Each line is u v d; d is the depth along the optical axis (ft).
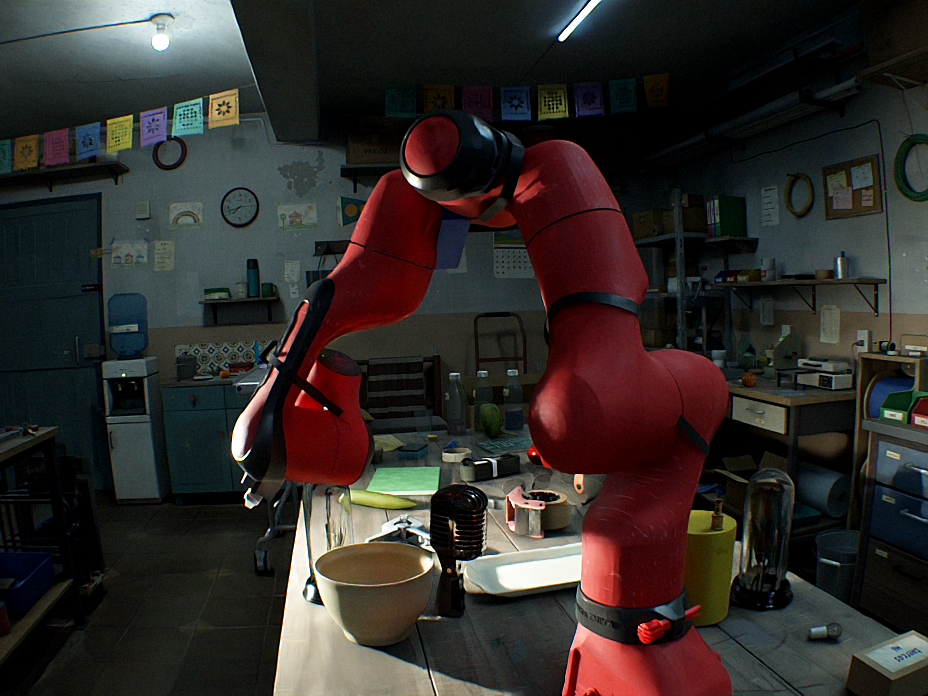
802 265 10.146
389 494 4.702
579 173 2.127
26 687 5.771
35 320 13.382
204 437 12.817
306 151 14.119
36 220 13.167
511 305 15.249
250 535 11.264
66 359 13.574
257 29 7.836
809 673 2.154
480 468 5.364
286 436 2.496
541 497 4.378
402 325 14.859
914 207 7.464
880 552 6.040
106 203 13.410
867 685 1.891
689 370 2.059
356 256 2.531
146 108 12.451
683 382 2.002
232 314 14.176
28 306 13.319
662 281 15.375
